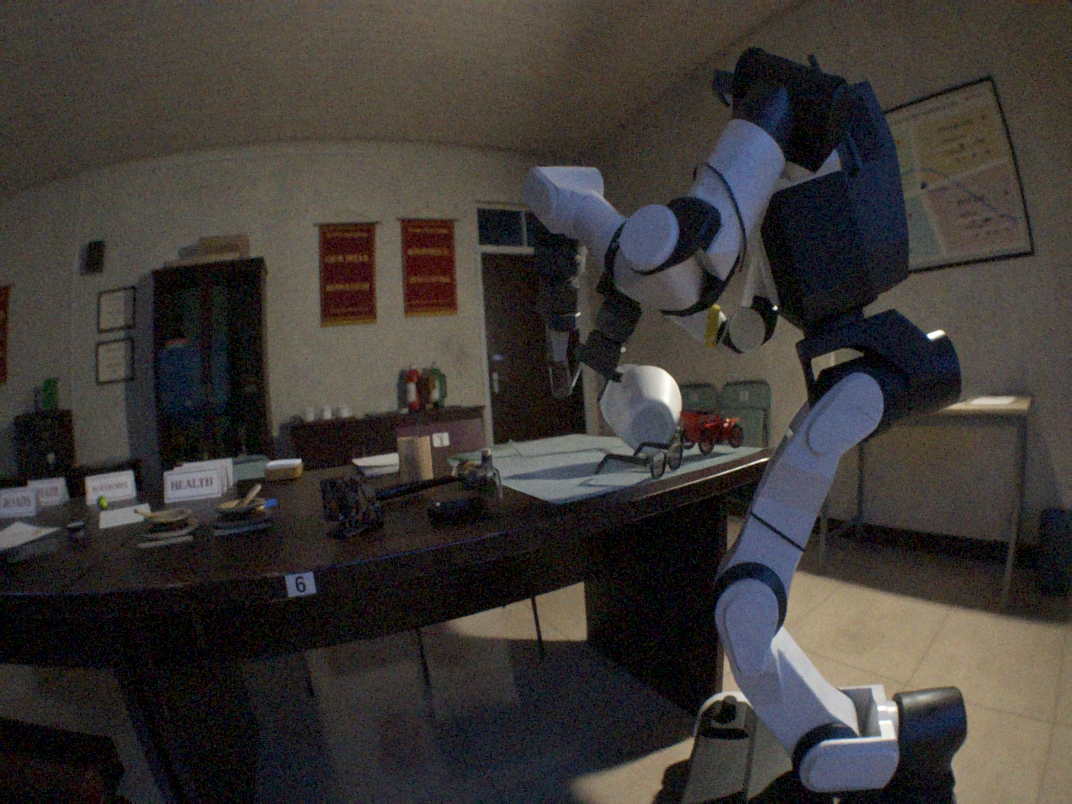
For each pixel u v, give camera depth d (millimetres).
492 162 4261
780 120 475
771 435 2920
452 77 3046
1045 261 1180
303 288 3478
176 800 547
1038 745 526
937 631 1257
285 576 546
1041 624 933
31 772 258
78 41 1237
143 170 2696
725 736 916
